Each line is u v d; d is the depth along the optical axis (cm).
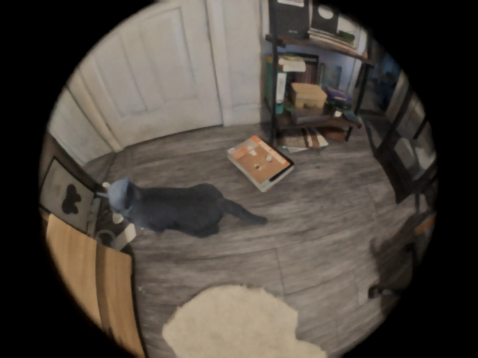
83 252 28.4
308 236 62.3
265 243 62.4
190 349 35.8
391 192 68.2
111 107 71.1
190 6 36.6
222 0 36.2
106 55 42.9
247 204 72.2
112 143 91.6
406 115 79.0
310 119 68.2
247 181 78.6
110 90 62.1
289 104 76.1
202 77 72.5
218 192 54.5
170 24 43.0
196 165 86.1
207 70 69.6
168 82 70.8
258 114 96.3
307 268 55.3
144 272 56.8
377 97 136.9
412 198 63.4
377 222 60.7
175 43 53.0
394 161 63.9
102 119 74.2
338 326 38.5
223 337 39.6
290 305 48.0
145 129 92.6
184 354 33.7
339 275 51.5
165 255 61.3
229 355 34.9
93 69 45.1
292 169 79.4
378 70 171.5
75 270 22.3
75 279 20.8
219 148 91.7
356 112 72.9
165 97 78.3
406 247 47.4
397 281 41.1
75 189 62.7
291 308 45.4
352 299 44.2
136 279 54.7
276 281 53.9
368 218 62.7
